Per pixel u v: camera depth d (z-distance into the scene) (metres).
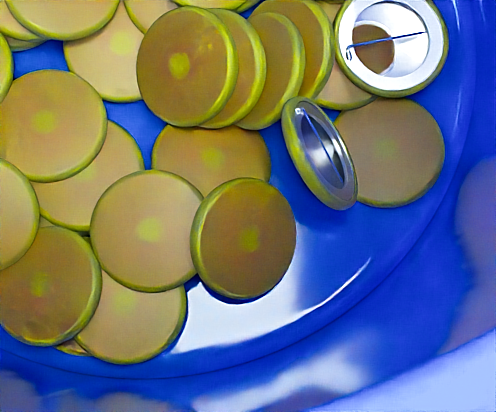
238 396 0.176
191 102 0.361
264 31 0.364
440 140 0.374
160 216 0.356
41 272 0.359
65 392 0.264
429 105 0.382
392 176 0.371
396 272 0.350
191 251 0.351
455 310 0.161
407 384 0.113
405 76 0.370
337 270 0.372
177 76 0.363
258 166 0.369
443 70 0.384
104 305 0.359
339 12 0.370
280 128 0.380
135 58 0.376
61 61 0.384
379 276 0.370
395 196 0.370
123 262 0.356
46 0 0.364
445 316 0.160
